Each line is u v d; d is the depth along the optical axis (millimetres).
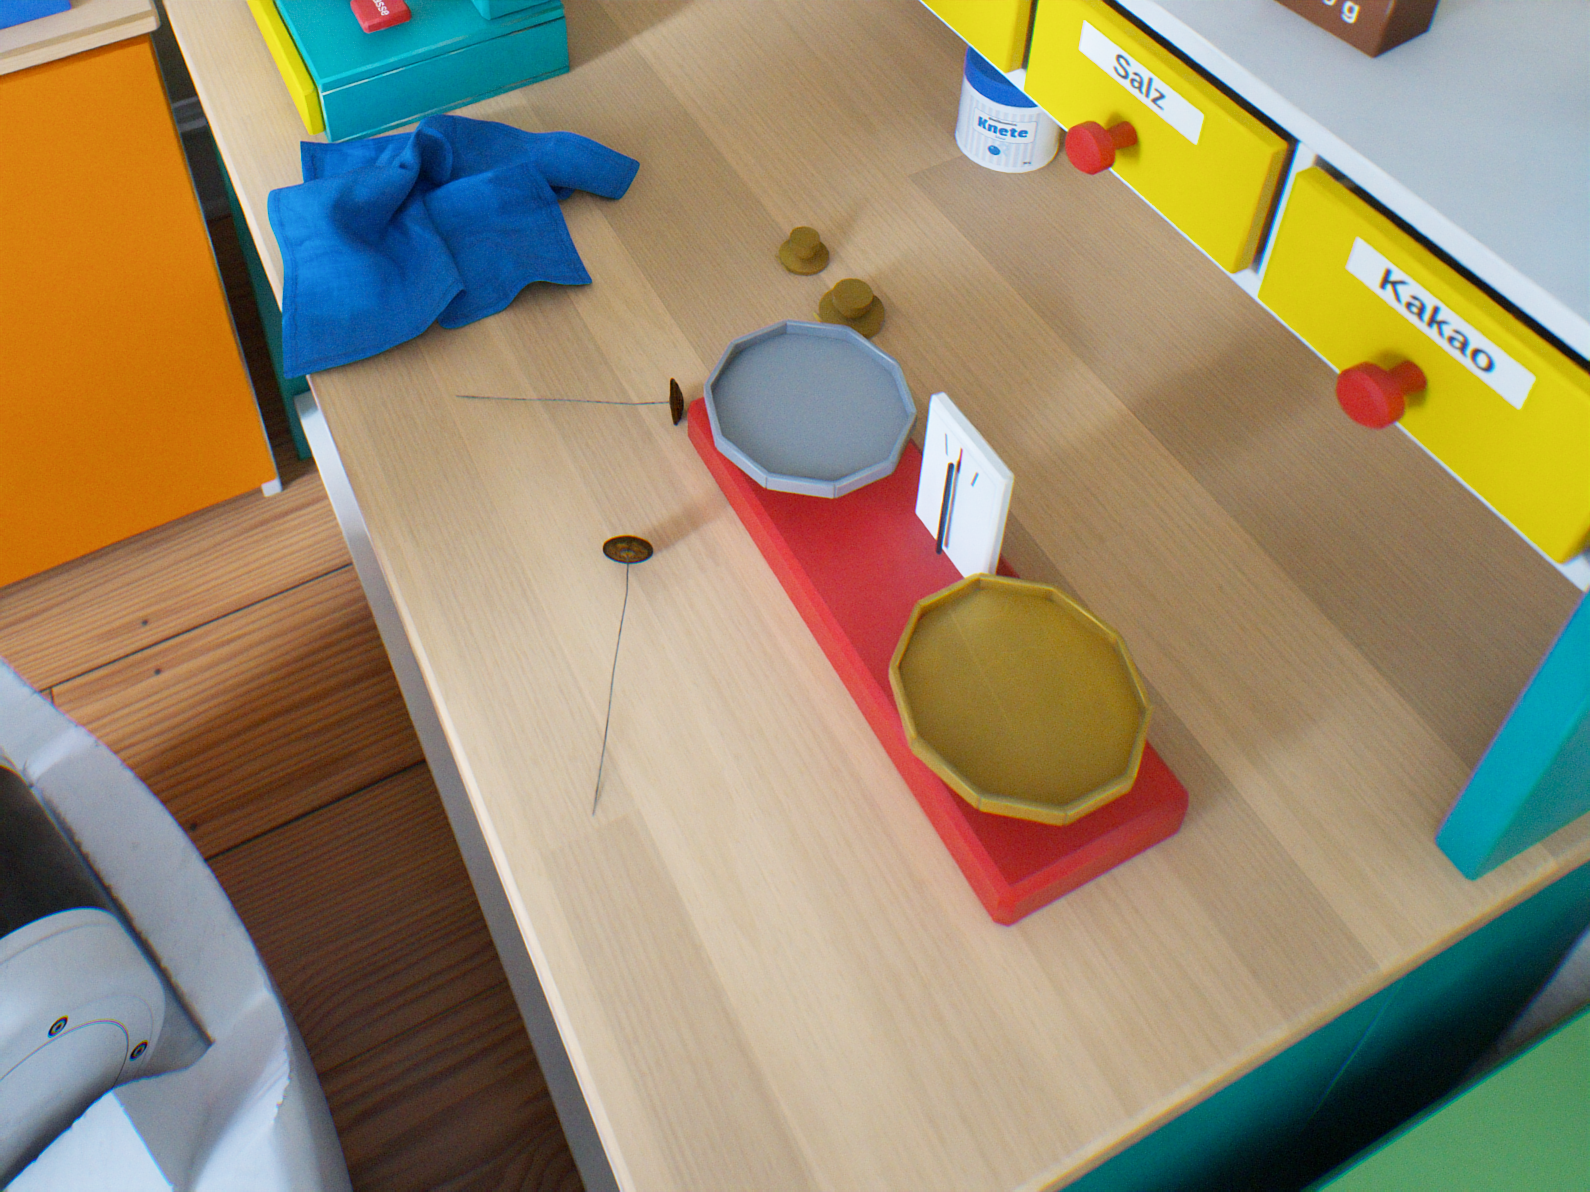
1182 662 653
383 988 1125
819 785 622
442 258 843
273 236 907
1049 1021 548
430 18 979
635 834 611
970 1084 534
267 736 1289
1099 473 732
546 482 751
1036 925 574
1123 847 574
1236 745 623
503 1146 1040
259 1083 782
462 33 963
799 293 840
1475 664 643
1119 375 779
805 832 607
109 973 748
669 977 568
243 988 843
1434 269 500
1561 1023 670
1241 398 762
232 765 1271
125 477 1361
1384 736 621
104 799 935
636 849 607
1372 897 573
